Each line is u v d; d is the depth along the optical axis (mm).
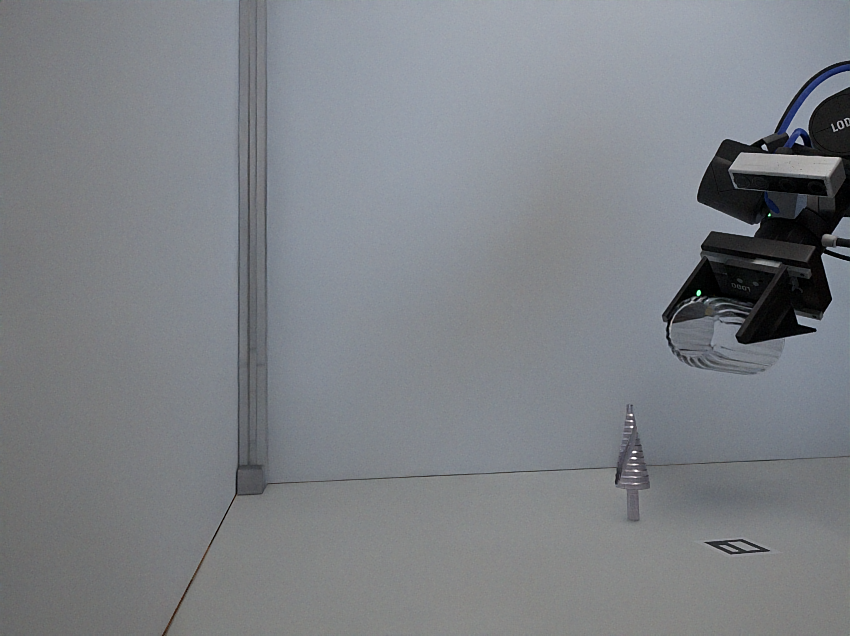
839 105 629
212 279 560
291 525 595
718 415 890
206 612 397
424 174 842
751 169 621
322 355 808
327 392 806
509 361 846
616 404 867
